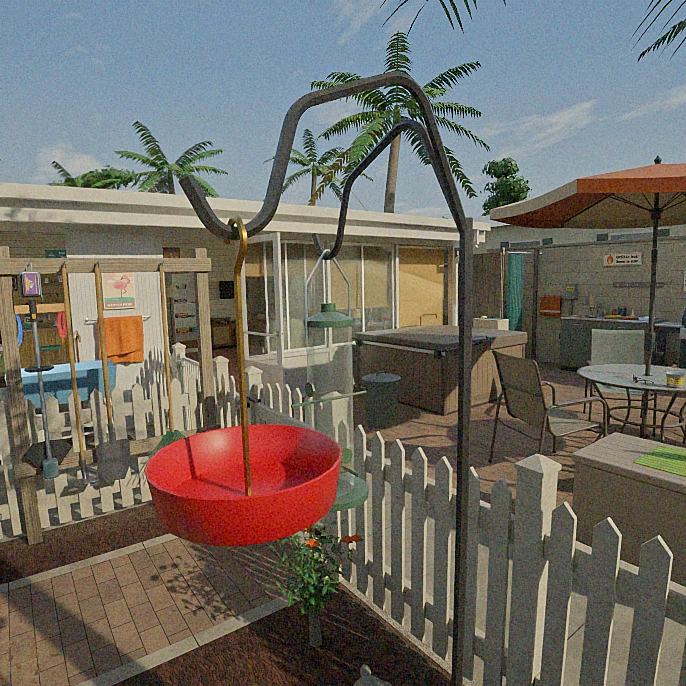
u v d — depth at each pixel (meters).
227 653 1.900
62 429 4.430
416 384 5.572
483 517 1.588
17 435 2.639
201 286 3.223
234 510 0.306
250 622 2.083
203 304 3.243
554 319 8.231
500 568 1.525
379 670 1.802
